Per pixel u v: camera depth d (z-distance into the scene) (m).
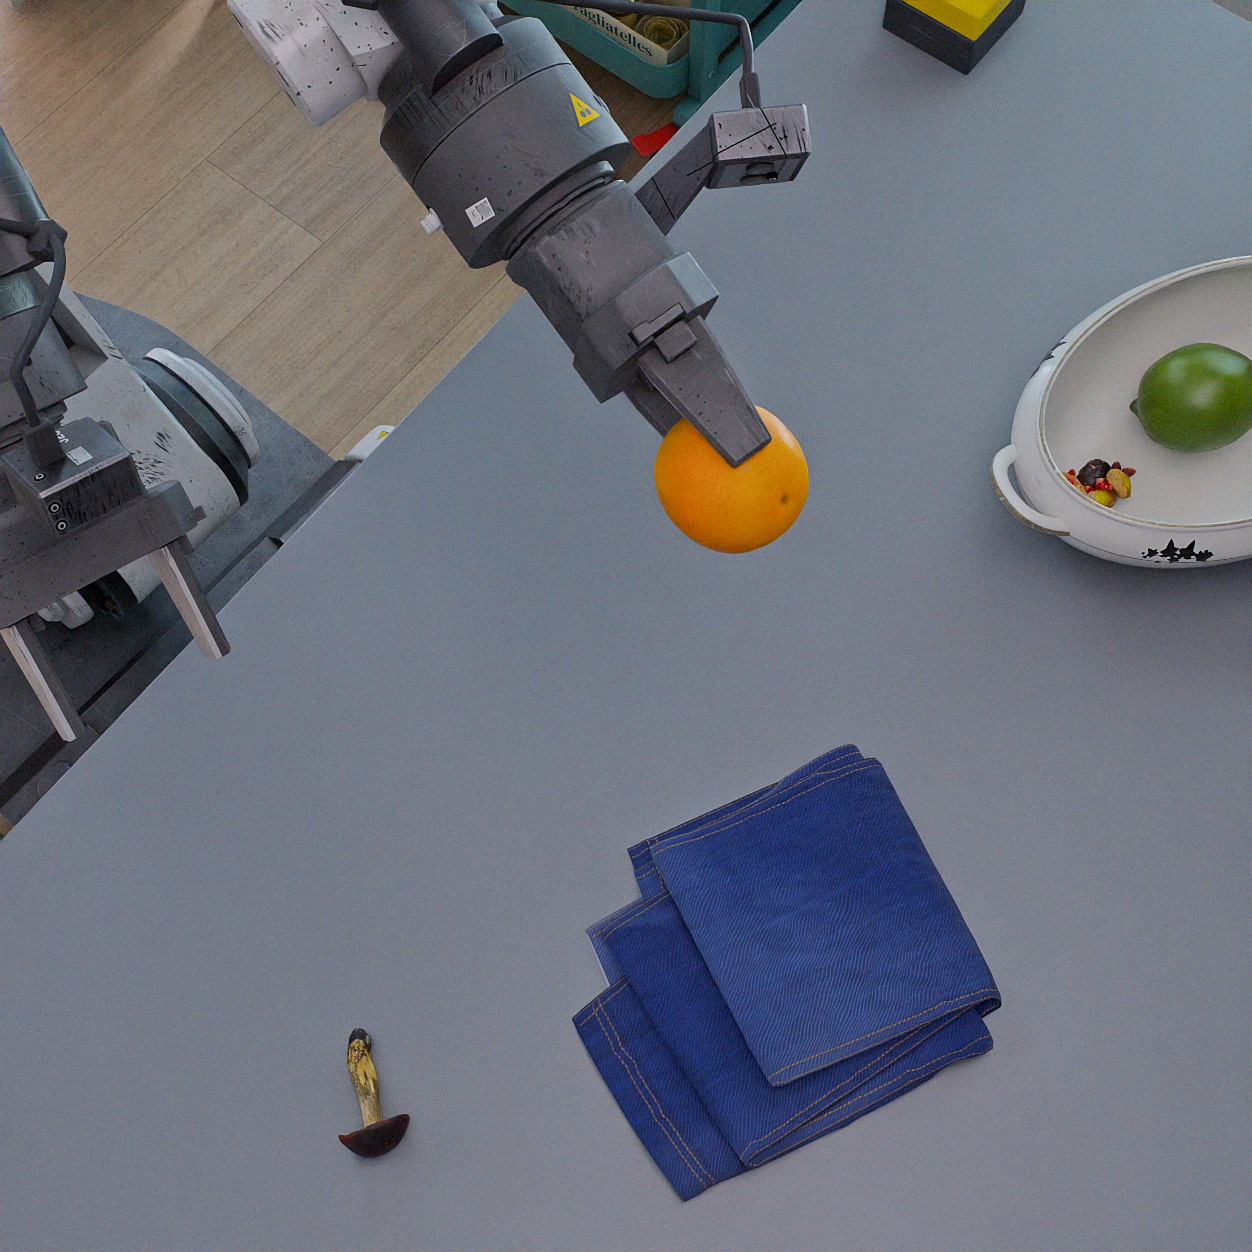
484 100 0.733
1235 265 1.011
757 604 1.016
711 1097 0.887
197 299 2.020
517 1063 0.914
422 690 0.998
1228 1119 0.897
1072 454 1.036
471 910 0.947
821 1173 0.890
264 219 2.063
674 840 0.943
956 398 1.068
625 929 0.926
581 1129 0.900
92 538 0.806
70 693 1.644
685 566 1.026
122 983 0.934
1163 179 1.131
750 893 0.926
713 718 0.988
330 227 2.057
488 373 1.081
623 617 1.014
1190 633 1.004
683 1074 0.903
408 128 0.746
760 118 0.763
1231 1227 0.876
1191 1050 0.911
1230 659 0.997
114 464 0.728
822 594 1.018
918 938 0.909
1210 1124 0.896
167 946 0.941
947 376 1.075
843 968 0.909
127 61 2.161
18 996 0.932
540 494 1.047
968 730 0.983
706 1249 0.876
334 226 2.058
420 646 1.009
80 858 0.962
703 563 1.027
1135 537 0.948
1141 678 0.994
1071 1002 0.922
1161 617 1.008
